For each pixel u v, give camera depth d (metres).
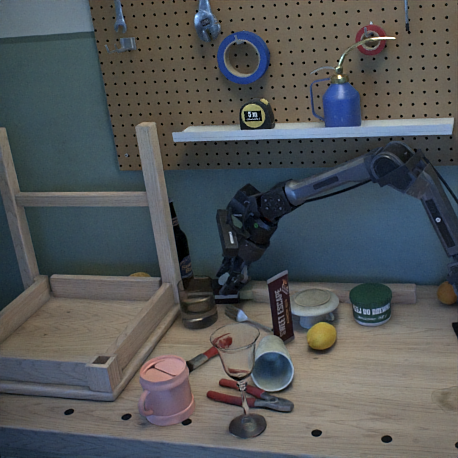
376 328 1.556
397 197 1.663
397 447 1.205
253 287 1.716
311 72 1.544
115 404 1.397
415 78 1.540
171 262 1.672
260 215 1.596
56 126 1.829
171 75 1.678
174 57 1.662
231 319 1.655
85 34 1.724
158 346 1.578
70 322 1.674
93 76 1.756
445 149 1.574
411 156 1.463
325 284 1.692
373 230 1.705
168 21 1.637
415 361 1.428
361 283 1.679
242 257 1.637
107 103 1.771
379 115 1.586
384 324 1.568
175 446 1.277
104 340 1.583
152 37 1.659
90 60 1.744
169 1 1.620
